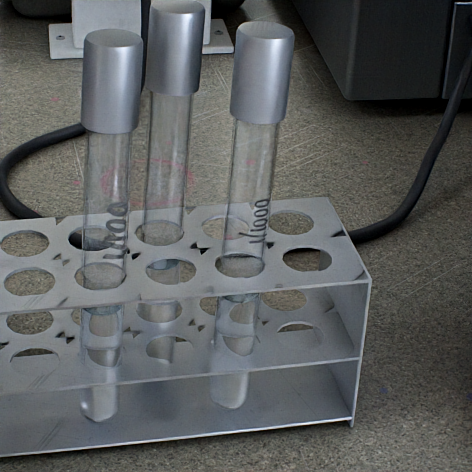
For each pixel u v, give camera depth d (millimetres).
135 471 437
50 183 610
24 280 537
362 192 617
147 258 431
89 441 442
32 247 560
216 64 742
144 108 686
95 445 440
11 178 613
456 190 623
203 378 477
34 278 538
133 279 419
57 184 610
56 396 463
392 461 448
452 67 676
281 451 450
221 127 671
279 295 536
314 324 460
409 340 512
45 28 780
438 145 607
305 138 664
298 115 688
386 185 624
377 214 599
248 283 420
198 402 464
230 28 792
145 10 715
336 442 456
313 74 736
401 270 558
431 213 602
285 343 498
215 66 739
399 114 695
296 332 505
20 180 612
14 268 421
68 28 769
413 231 587
